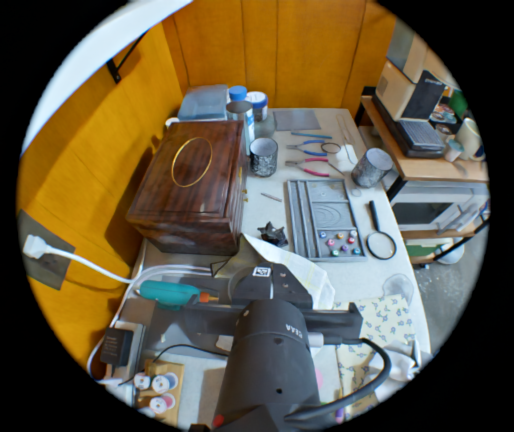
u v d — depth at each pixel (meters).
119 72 0.383
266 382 0.090
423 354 0.291
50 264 0.240
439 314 0.940
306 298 0.173
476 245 1.132
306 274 0.384
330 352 0.328
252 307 0.155
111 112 0.372
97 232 0.345
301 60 0.620
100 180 0.353
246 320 0.144
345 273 0.405
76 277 0.292
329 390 0.295
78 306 0.289
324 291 0.376
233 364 0.110
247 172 0.571
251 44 0.586
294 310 0.153
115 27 0.089
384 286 0.385
